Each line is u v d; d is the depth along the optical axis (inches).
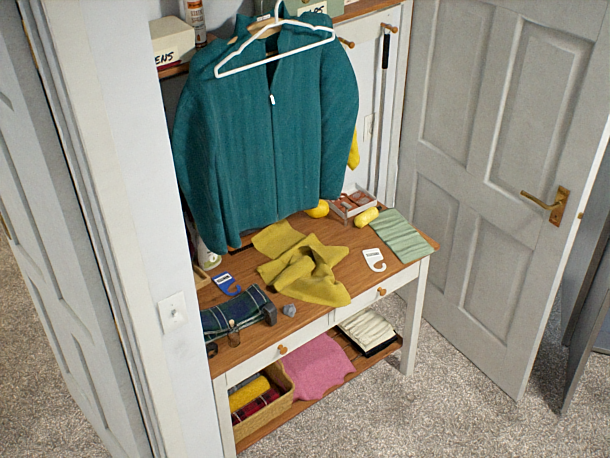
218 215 77.15
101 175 48.97
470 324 109.11
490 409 105.63
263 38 71.22
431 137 100.26
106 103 46.84
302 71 75.62
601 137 74.41
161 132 50.92
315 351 103.91
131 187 51.84
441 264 110.22
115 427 88.23
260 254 91.66
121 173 49.97
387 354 106.54
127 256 54.51
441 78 93.50
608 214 96.92
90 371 84.63
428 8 90.54
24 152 58.50
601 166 110.29
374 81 96.11
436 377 110.75
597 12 69.48
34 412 107.29
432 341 117.02
